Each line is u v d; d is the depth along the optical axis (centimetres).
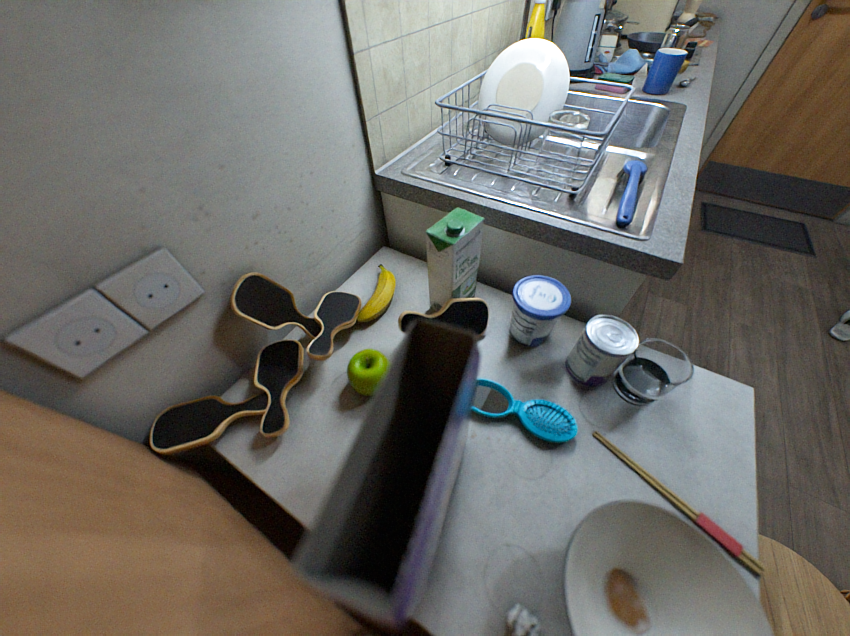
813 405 125.4
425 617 35.7
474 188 61.5
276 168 48.3
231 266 48.3
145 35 30.9
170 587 21.3
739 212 208.6
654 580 35.8
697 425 48.5
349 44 50.1
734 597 30.8
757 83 178.1
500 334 60.4
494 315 63.4
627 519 35.7
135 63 31.1
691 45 120.5
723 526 40.3
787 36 162.1
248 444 48.4
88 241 33.4
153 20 31.0
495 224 59.7
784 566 60.0
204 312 47.5
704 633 31.4
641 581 36.5
